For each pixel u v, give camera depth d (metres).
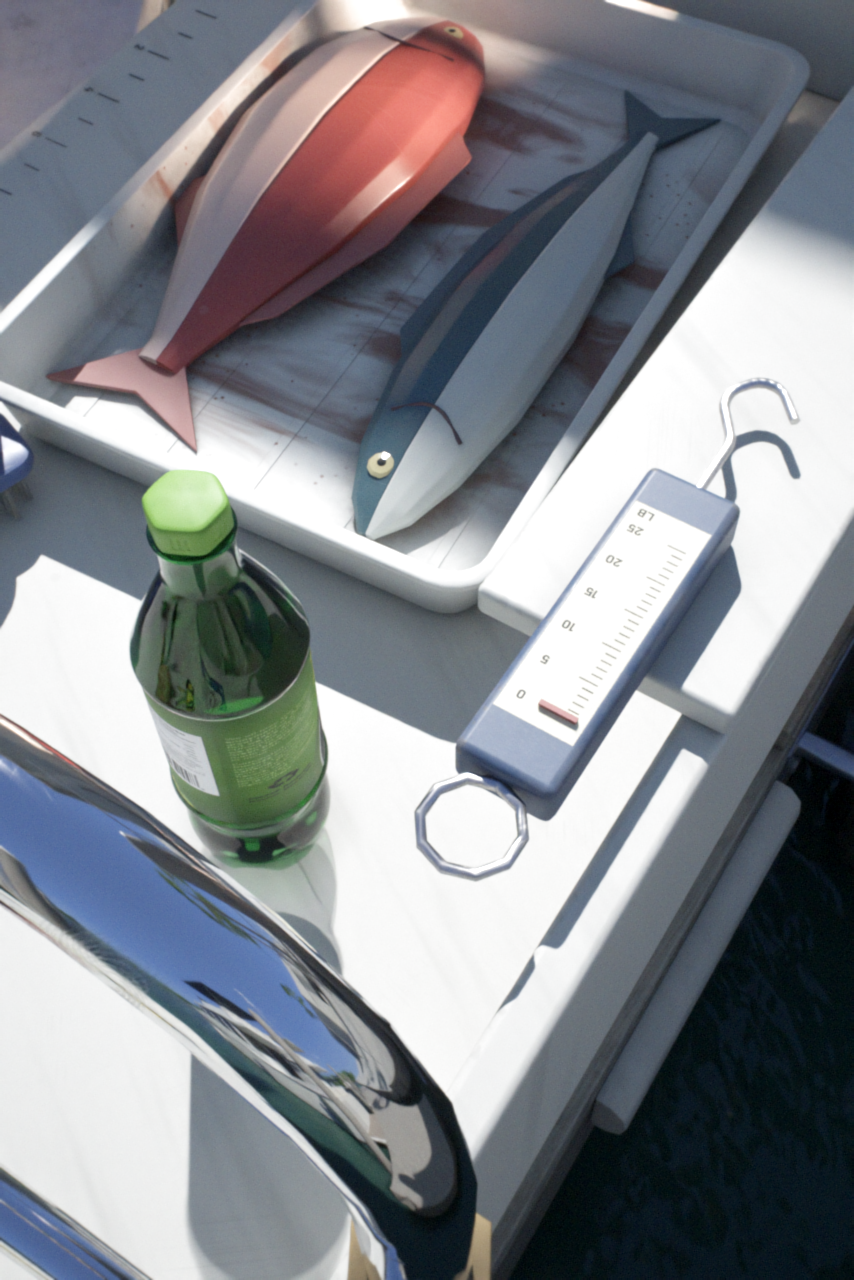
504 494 0.733
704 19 0.911
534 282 0.769
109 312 0.802
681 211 0.845
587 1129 1.628
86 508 0.738
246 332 0.797
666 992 1.563
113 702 0.675
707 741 0.511
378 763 0.655
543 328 0.755
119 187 0.870
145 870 0.190
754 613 0.522
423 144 0.826
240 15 0.961
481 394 0.730
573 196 0.821
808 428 0.569
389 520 0.710
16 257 0.838
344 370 0.780
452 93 0.846
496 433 0.729
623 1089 1.508
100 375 0.773
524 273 0.773
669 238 0.833
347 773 0.653
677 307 0.808
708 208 0.846
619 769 0.652
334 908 0.618
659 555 0.509
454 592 0.667
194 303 0.782
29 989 0.601
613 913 0.477
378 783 0.650
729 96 0.883
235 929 0.192
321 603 0.703
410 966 0.603
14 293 0.822
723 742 0.513
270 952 0.193
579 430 0.695
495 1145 0.461
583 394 0.769
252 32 0.950
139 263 0.814
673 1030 1.558
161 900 0.189
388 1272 0.254
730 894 1.623
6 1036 0.590
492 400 0.730
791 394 0.579
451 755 0.657
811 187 0.645
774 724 0.668
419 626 0.695
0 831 0.189
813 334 0.596
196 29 0.953
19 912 0.192
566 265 0.780
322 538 0.664
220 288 0.782
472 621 0.696
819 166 0.653
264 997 0.192
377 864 0.629
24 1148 0.566
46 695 0.678
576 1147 1.604
